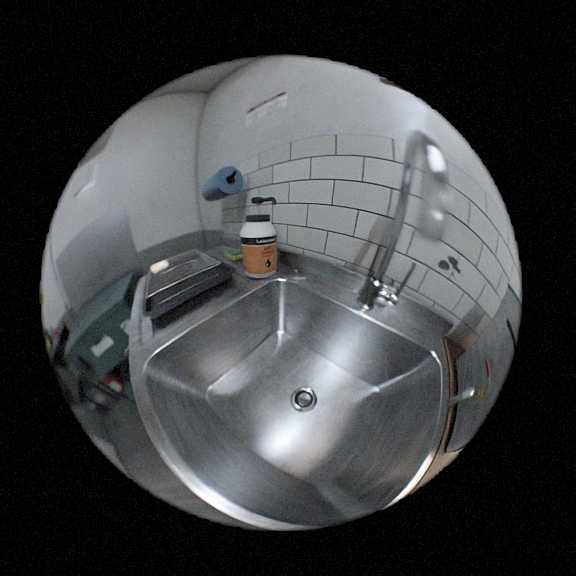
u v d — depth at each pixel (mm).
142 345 158
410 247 187
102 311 193
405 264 212
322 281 379
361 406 255
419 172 75
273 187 341
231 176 298
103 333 190
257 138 244
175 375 196
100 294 280
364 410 241
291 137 198
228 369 365
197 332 232
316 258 379
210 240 904
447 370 84
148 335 183
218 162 418
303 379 359
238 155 335
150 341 173
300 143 198
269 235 317
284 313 460
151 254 644
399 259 219
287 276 389
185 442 64
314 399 299
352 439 168
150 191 401
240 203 477
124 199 255
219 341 294
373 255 264
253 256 340
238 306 307
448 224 85
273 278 384
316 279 388
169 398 132
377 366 275
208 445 94
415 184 102
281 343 478
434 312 174
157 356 159
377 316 253
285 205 355
